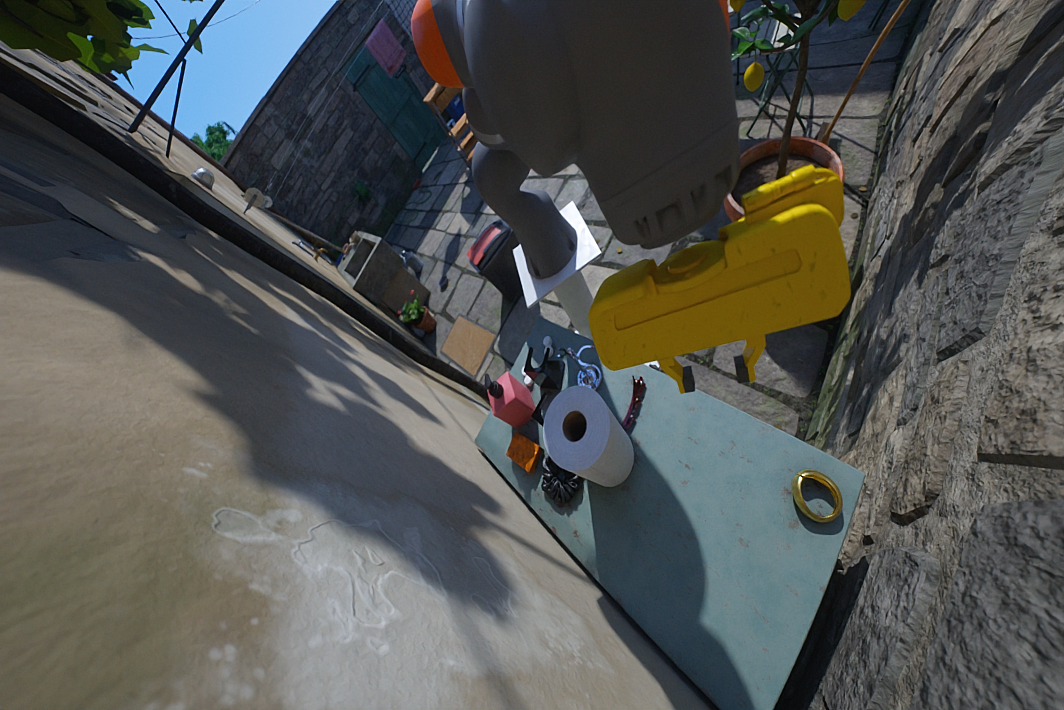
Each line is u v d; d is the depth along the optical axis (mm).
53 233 281
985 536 233
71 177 415
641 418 604
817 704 360
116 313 247
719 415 521
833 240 145
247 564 172
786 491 423
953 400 325
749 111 1761
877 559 367
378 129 4695
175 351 277
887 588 321
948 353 369
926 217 552
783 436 451
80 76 1642
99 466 144
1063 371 233
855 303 966
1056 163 328
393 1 1863
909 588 288
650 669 394
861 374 696
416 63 4739
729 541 445
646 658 416
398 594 244
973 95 532
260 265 894
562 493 613
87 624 100
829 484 388
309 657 154
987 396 288
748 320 193
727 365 1330
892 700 260
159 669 104
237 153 3460
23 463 125
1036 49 440
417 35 337
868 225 1066
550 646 313
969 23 718
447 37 295
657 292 216
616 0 105
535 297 1024
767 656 363
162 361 250
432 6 290
